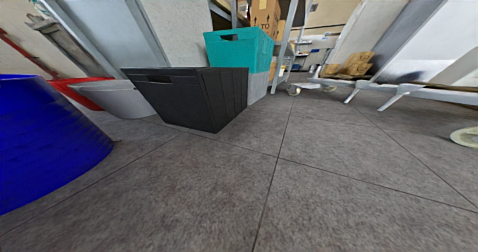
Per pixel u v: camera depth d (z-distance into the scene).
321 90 1.264
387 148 0.377
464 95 0.449
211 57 0.632
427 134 0.454
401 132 0.468
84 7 0.499
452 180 0.272
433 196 0.238
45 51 1.433
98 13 0.495
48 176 0.231
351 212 0.212
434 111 0.683
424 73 1.355
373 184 0.263
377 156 0.344
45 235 0.183
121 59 0.673
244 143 0.401
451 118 0.592
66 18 0.568
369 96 1.017
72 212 0.212
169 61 0.560
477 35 1.063
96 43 0.651
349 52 2.367
